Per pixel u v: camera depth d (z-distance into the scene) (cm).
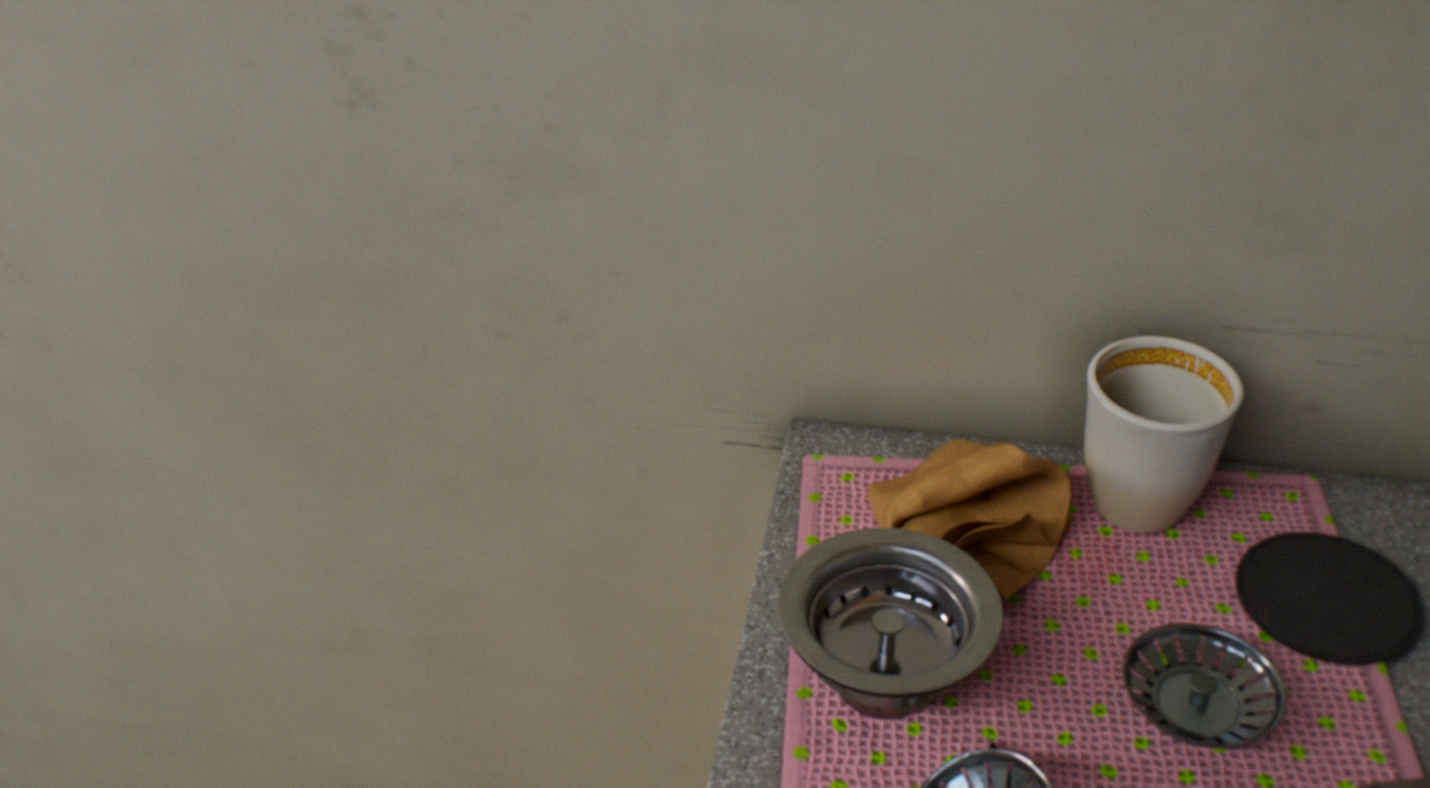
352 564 112.9
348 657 120.1
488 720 121.8
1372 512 87.0
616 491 102.9
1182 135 78.8
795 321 91.1
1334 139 77.3
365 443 104.7
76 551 118.3
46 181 95.5
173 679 126.6
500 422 100.9
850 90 80.8
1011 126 80.3
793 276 89.0
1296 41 74.5
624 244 89.9
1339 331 84.3
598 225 89.4
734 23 79.7
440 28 83.2
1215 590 81.9
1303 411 88.1
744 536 103.2
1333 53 74.5
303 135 89.5
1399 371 85.1
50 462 112.3
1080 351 88.4
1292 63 75.3
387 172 90.0
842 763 73.2
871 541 77.6
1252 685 74.0
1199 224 81.8
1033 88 78.7
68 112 91.8
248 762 132.2
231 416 105.5
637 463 100.9
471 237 91.8
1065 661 78.1
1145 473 81.0
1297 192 79.5
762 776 73.0
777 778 72.9
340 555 112.6
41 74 90.4
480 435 102.1
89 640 125.4
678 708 116.2
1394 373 85.3
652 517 103.8
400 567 112.1
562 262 91.7
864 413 94.5
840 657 75.2
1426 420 86.8
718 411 96.7
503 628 114.2
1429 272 81.0
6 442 111.9
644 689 115.5
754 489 100.3
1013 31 77.0
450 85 85.4
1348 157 77.8
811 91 81.3
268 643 121.0
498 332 96.1
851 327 90.5
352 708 124.3
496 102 85.5
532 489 104.3
